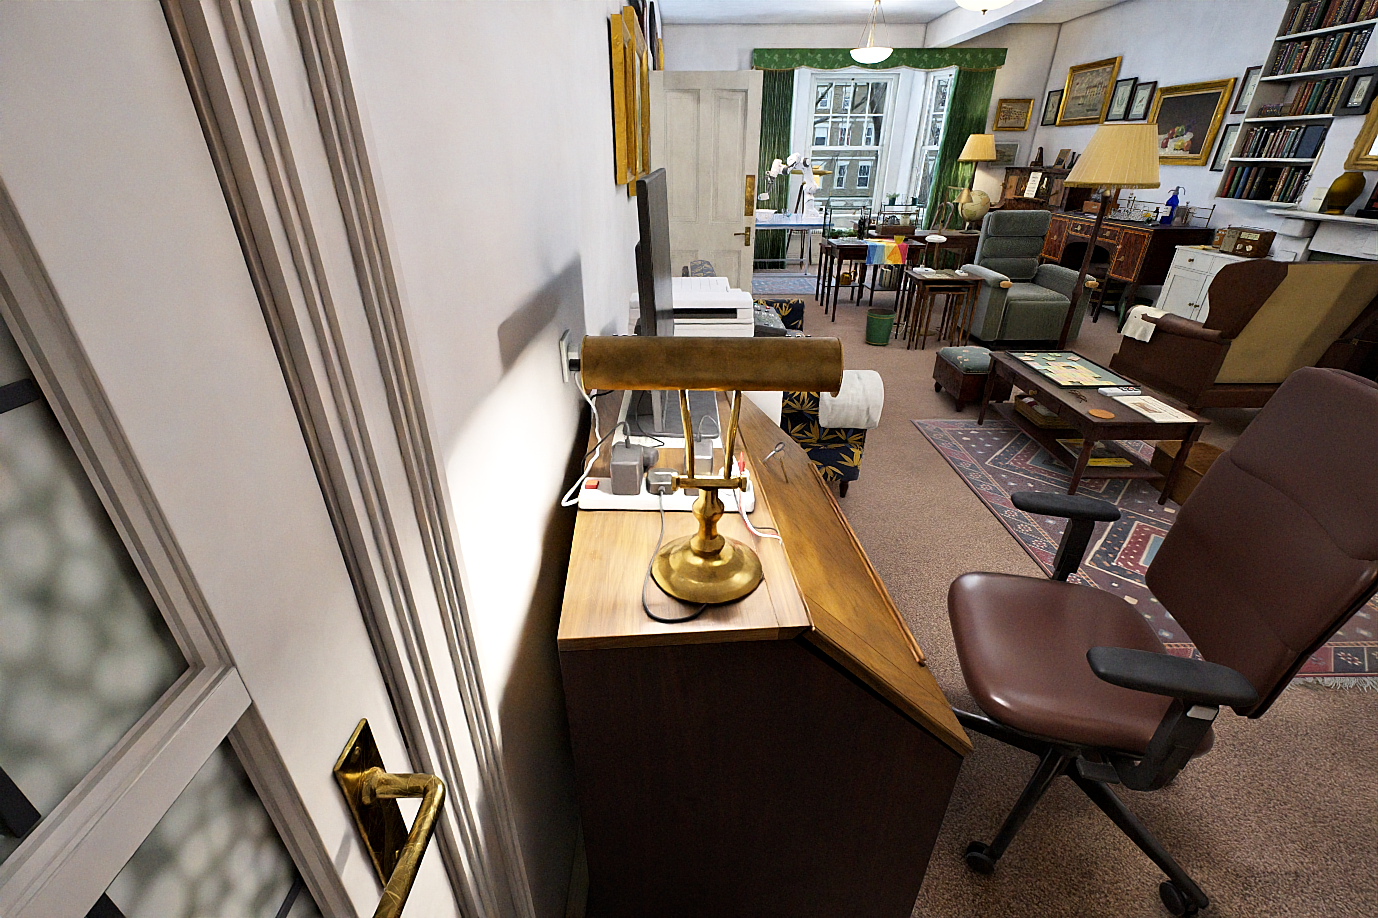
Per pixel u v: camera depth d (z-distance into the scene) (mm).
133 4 257
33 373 231
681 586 729
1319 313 3009
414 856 389
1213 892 1352
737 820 854
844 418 2582
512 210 827
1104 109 6340
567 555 1219
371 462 418
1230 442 3428
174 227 277
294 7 339
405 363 454
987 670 1298
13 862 222
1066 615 1444
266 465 339
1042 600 1489
